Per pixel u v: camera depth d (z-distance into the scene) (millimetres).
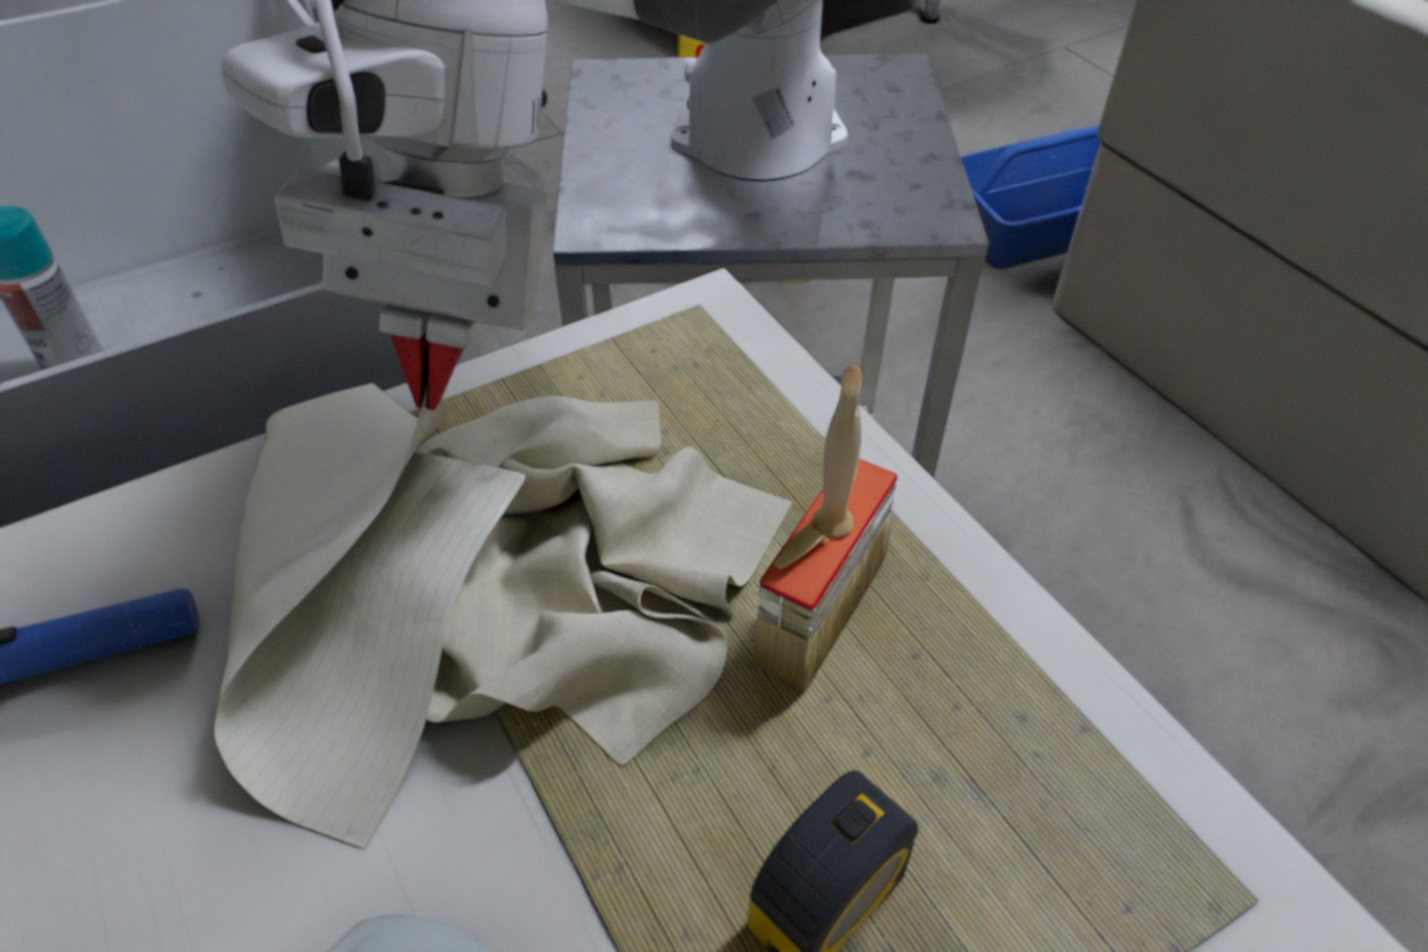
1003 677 587
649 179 1151
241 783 536
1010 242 2239
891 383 2067
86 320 1239
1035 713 573
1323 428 1766
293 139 1401
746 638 604
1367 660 1655
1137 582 1753
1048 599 624
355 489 631
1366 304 1624
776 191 1135
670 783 547
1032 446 1954
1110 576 1761
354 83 447
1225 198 1763
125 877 521
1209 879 515
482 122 477
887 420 2001
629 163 1172
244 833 535
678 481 648
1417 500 1672
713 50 1097
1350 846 1464
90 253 1363
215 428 924
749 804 540
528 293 537
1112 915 504
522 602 617
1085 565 1776
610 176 1155
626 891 512
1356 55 1505
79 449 871
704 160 1167
